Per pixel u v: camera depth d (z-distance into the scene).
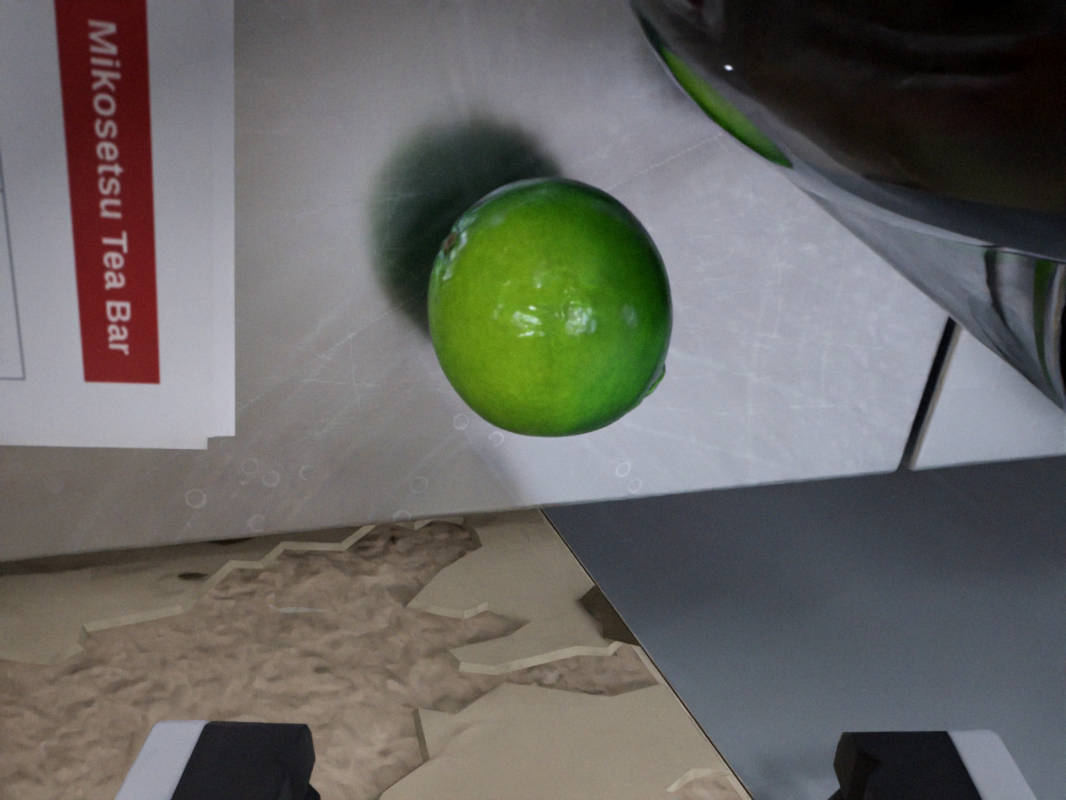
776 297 0.318
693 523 0.599
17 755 0.251
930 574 0.583
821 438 0.357
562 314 0.242
